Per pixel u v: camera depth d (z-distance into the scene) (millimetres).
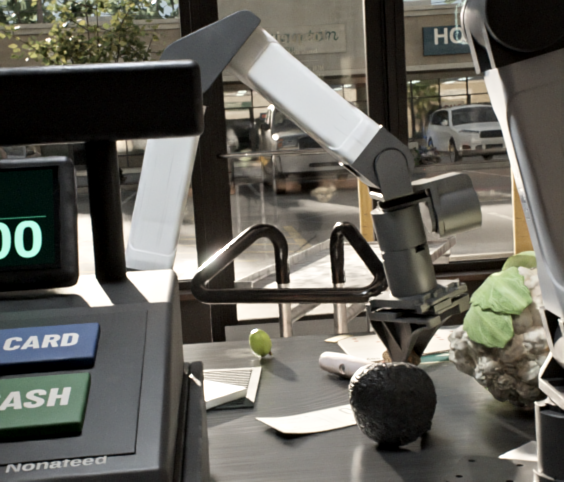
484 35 752
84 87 817
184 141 1148
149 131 825
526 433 1016
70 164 813
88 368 656
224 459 986
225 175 5253
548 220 769
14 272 784
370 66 5249
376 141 1166
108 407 609
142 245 1151
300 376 1298
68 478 546
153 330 707
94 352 665
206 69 1123
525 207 790
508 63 746
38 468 554
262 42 1141
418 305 1175
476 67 806
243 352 1460
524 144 763
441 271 5324
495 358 1049
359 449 992
